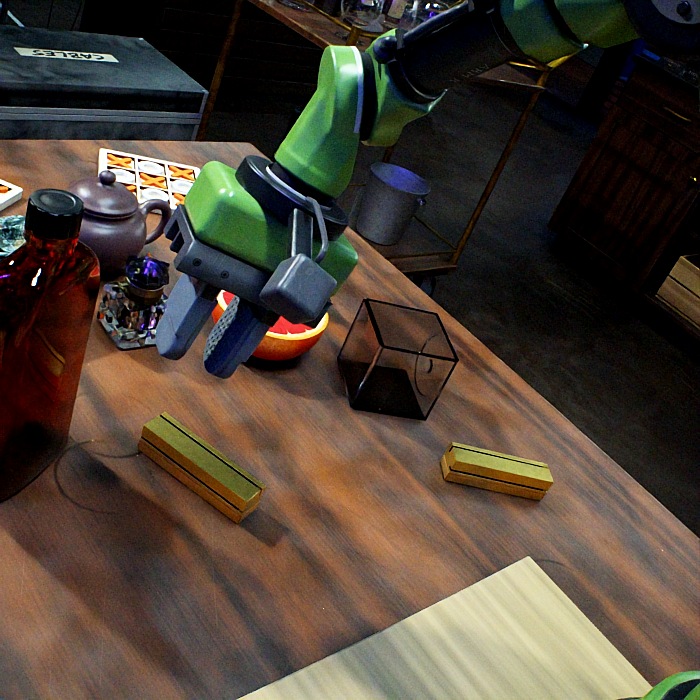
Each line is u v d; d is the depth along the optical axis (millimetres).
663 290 3135
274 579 557
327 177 431
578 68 8404
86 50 2139
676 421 2610
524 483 720
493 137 4663
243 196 420
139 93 2043
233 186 421
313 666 496
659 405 2658
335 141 422
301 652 515
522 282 3068
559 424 856
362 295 930
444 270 2469
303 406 726
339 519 627
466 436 778
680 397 2767
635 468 2284
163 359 709
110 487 571
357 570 591
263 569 561
